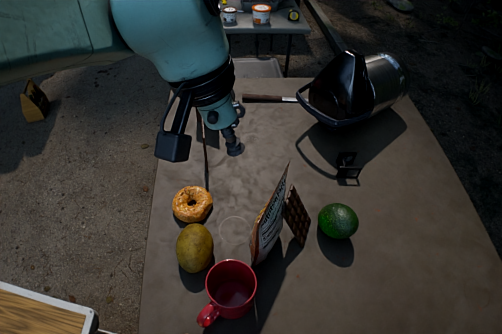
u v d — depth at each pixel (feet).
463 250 1.854
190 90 0.901
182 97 0.900
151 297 1.676
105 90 8.190
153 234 1.961
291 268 1.822
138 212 5.588
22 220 5.310
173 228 1.996
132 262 4.913
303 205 1.935
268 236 1.583
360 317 1.600
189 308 1.644
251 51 9.598
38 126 7.193
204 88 0.900
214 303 1.406
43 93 7.563
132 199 5.780
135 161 6.434
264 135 2.599
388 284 1.729
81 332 1.434
